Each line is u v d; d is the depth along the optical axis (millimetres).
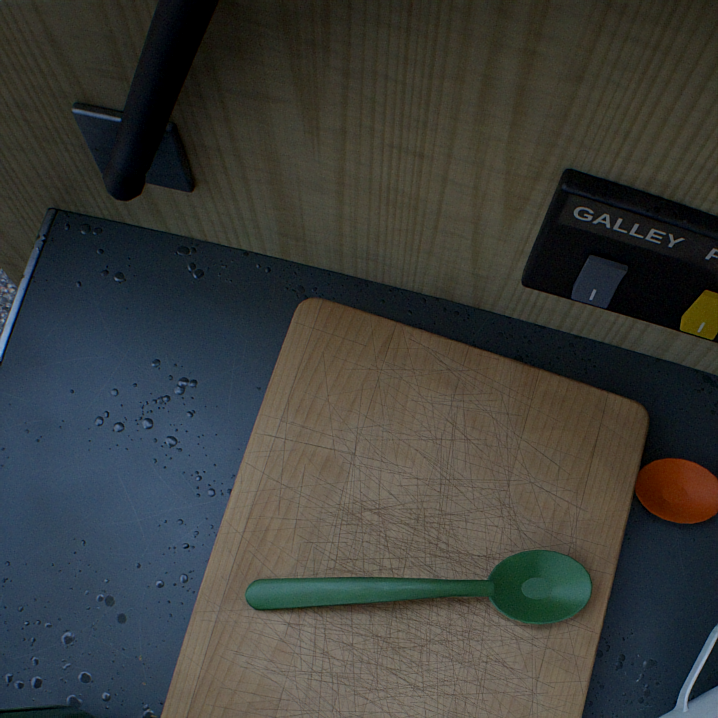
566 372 461
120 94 306
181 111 314
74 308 400
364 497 401
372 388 410
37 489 384
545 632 414
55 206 403
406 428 411
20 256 467
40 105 317
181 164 344
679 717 387
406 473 408
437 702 396
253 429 394
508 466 421
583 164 315
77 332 399
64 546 384
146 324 408
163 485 400
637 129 289
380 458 406
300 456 397
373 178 347
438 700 396
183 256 418
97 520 389
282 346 404
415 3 245
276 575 386
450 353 423
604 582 425
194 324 414
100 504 391
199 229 411
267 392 398
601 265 360
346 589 380
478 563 410
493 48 260
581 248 357
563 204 326
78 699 376
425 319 445
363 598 381
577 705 412
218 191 373
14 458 383
